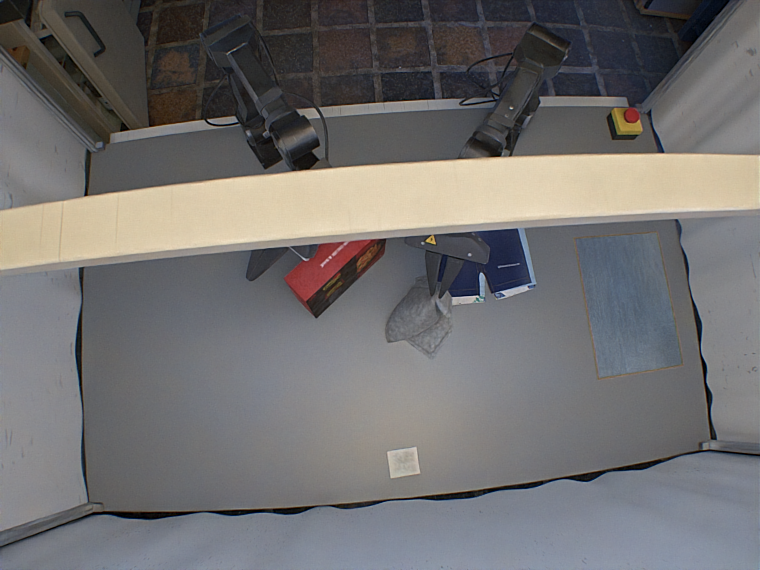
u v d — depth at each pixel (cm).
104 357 115.9
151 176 125.2
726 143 100.0
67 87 157.8
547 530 74.5
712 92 102.7
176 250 26.4
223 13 229.5
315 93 220.2
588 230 123.3
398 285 120.1
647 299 119.8
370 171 27.0
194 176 125.3
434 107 130.0
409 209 26.6
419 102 130.2
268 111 79.4
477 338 117.7
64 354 110.8
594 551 60.9
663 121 124.6
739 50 89.8
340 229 26.3
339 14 229.2
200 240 26.2
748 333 99.3
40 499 90.9
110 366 115.5
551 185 27.0
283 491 110.4
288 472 111.3
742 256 99.3
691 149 113.9
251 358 116.3
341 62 223.4
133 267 120.4
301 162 80.5
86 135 120.2
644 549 58.8
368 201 26.7
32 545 78.2
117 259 26.8
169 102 219.1
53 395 102.2
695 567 48.5
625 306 119.4
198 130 128.2
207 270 120.4
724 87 98.2
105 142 198.5
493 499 103.9
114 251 26.0
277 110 78.0
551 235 122.9
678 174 27.3
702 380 115.9
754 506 63.0
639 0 227.5
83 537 89.1
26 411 90.9
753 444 94.3
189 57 224.1
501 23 229.7
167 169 125.6
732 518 61.6
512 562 63.7
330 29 227.6
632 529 67.2
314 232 26.3
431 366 116.4
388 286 120.0
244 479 110.8
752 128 90.7
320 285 98.2
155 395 114.3
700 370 116.4
